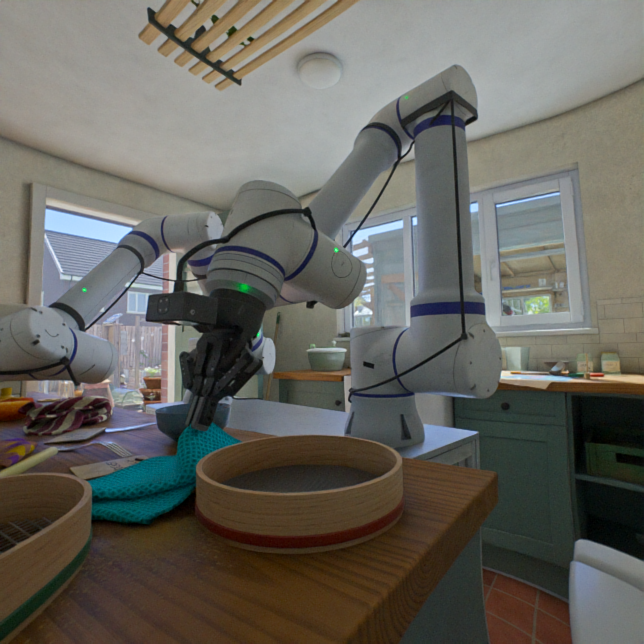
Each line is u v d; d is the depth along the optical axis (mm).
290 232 526
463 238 800
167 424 607
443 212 803
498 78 1768
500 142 2236
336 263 578
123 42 1542
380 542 296
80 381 741
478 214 2400
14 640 228
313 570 259
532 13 1467
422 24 1464
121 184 2743
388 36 1516
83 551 267
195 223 1124
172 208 3068
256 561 271
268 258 492
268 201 514
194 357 497
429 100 833
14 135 2206
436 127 821
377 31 1491
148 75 1708
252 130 2193
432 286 804
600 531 1728
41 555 232
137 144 2293
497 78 1768
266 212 508
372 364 893
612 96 1931
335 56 1623
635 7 1552
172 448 597
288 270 549
